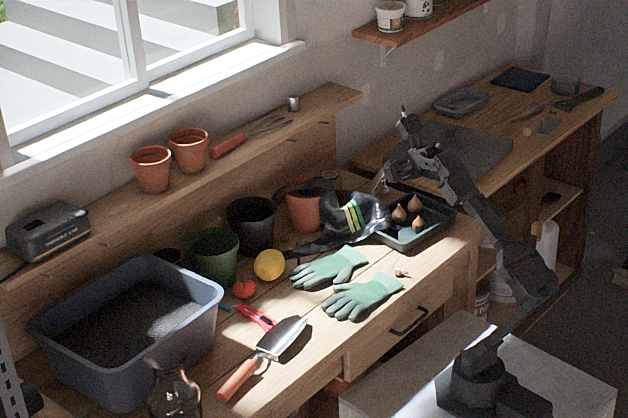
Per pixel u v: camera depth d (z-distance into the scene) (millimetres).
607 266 3916
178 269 2148
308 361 2085
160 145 2282
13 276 1917
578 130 3410
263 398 1987
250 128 2437
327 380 2208
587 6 3914
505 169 2826
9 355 1598
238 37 2512
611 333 3540
